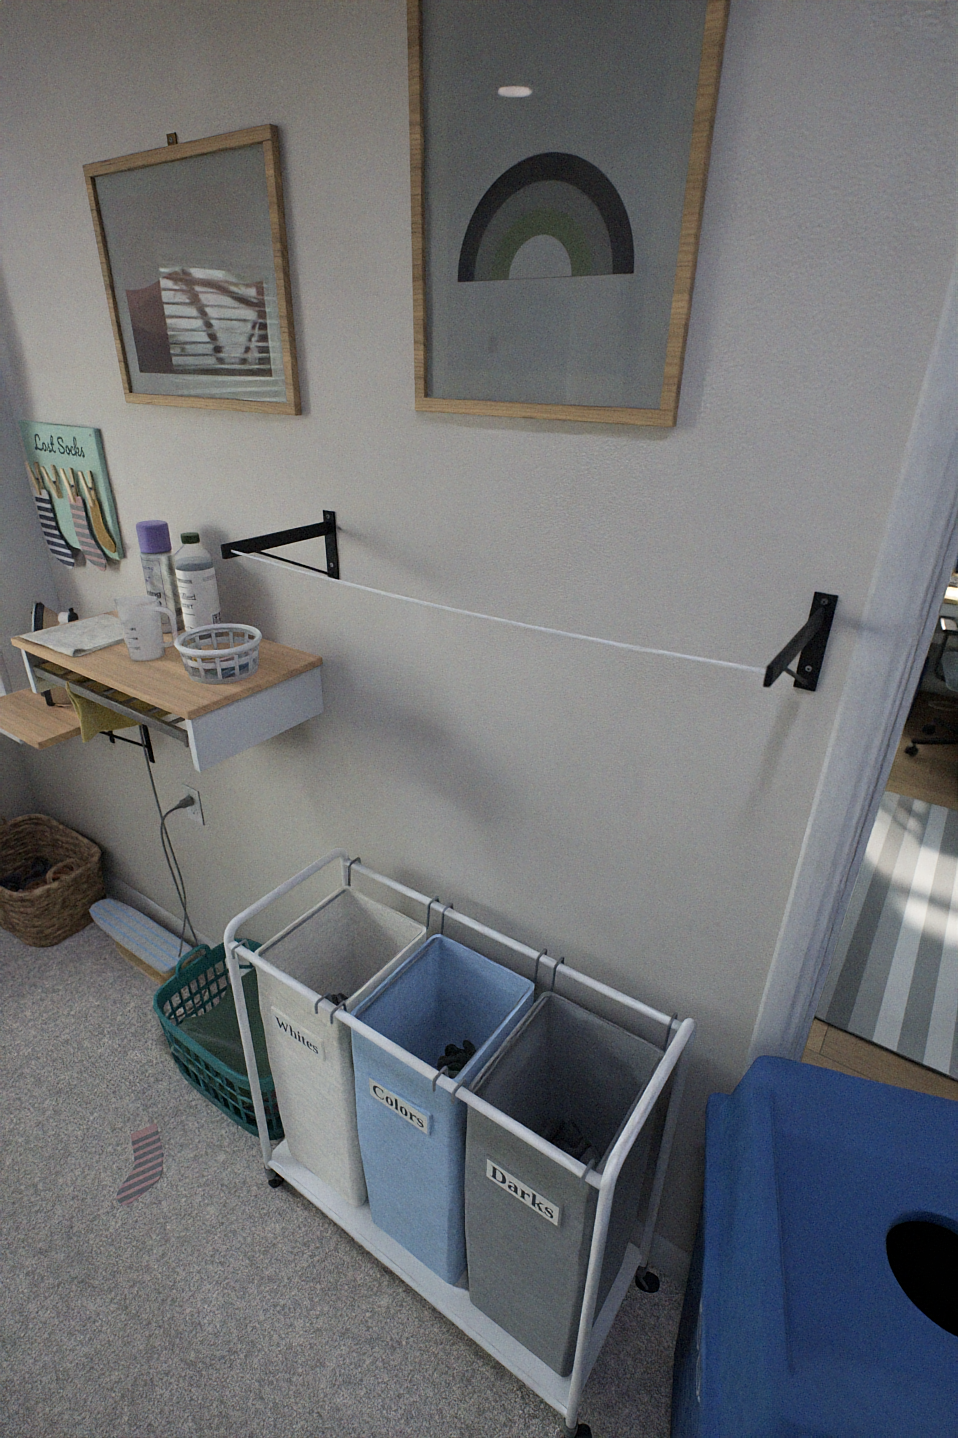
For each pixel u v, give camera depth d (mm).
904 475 807
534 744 1269
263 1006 1448
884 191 743
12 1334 1463
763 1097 1021
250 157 1160
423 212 1023
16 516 1938
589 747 1204
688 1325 1237
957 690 3310
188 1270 1568
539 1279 1219
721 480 934
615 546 1050
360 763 1565
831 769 971
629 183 866
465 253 1013
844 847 1005
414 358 1111
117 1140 1824
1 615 1972
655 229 867
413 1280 1452
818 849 1022
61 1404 1367
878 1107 1004
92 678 1432
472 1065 1194
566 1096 1411
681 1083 1252
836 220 773
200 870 2188
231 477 1472
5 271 1662
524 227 954
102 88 1297
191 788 2028
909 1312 809
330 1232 1639
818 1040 2114
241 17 1089
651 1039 1363
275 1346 1450
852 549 877
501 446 1097
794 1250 864
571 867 1323
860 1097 1014
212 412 1435
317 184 1117
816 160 765
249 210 1198
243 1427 1340
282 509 1420
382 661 1413
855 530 867
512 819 1365
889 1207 909
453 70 934
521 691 1243
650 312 903
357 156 1062
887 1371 760
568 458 1043
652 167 846
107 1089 1950
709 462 935
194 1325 1480
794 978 1121
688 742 1096
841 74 730
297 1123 1567
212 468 1496
